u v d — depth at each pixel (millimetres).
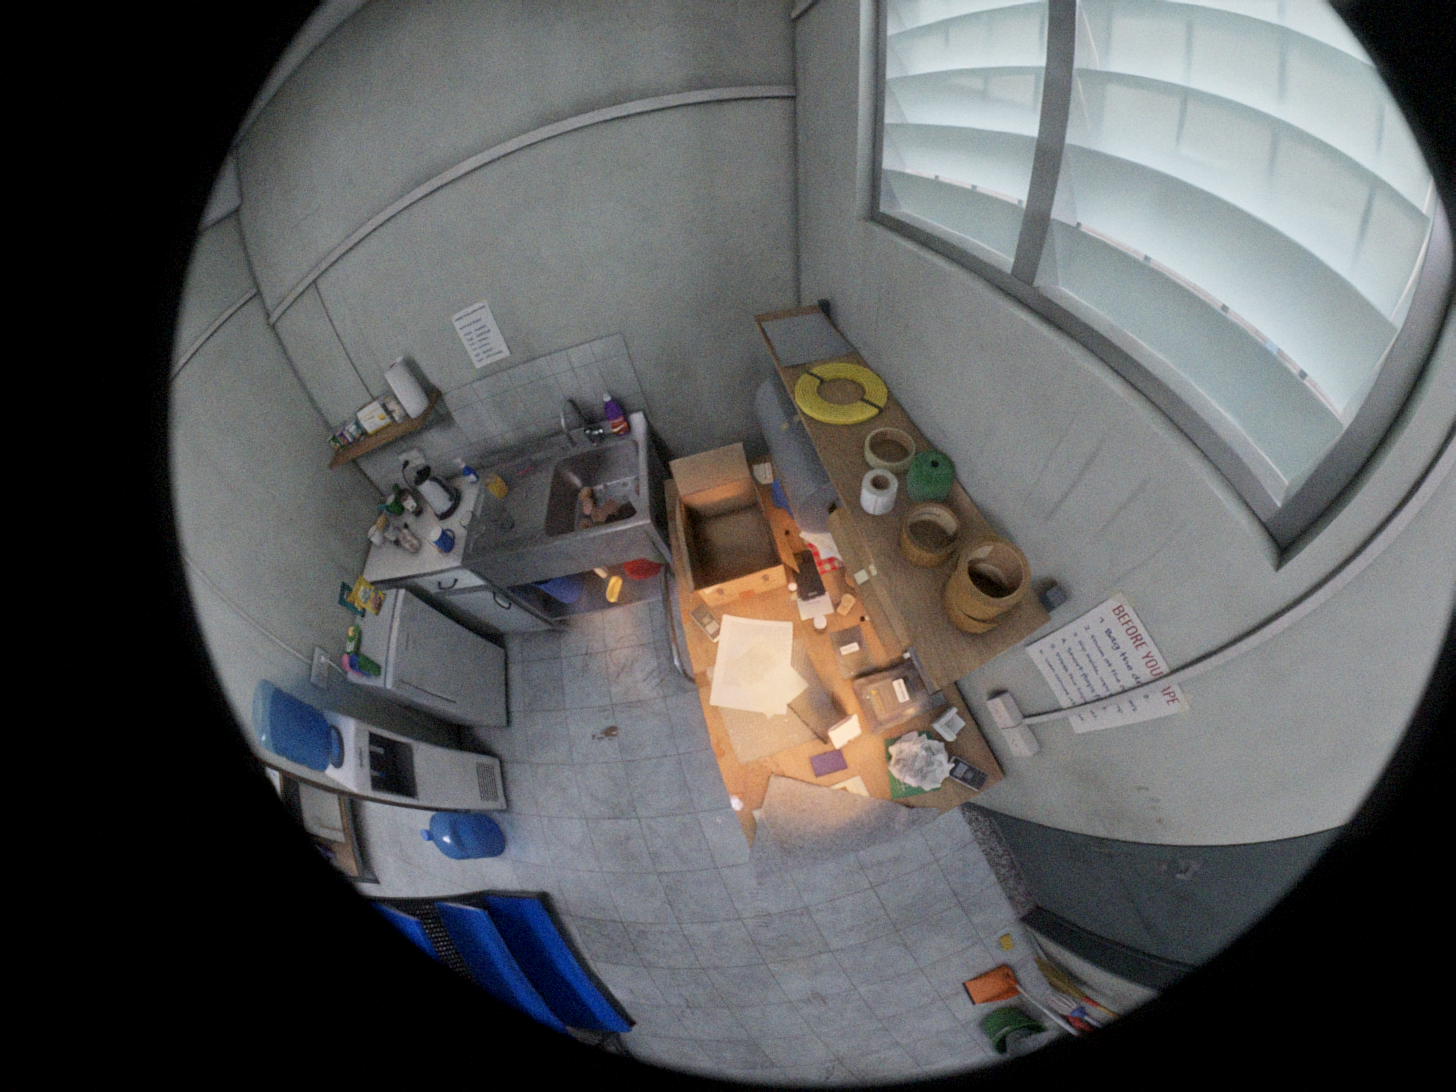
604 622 1623
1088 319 397
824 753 721
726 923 540
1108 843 257
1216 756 149
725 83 813
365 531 849
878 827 560
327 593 464
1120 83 202
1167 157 223
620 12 513
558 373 1234
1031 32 265
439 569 899
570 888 479
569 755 1052
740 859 822
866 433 711
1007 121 416
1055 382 422
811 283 1270
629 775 1055
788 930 539
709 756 1191
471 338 970
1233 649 176
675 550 1173
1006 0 266
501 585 1105
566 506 1344
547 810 786
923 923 539
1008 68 320
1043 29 245
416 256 672
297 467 439
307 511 465
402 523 1000
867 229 783
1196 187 187
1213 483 233
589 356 1252
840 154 781
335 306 509
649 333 1309
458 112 470
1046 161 350
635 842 798
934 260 600
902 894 681
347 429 685
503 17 329
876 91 609
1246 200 158
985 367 552
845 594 1078
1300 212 98
